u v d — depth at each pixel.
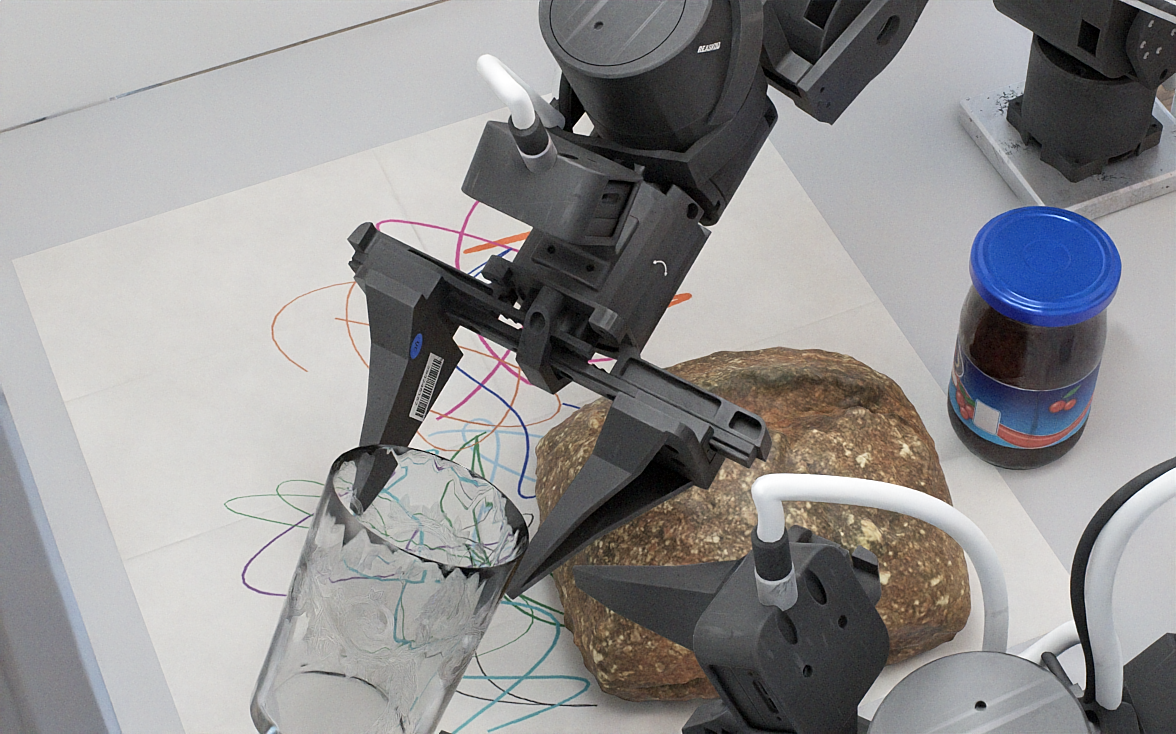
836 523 0.915
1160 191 1.123
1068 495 1.014
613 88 0.792
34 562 0.213
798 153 1.152
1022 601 0.978
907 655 0.948
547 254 0.831
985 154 1.145
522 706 0.950
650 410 0.802
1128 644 0.964
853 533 0.913
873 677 0.688
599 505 0.816
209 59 1.196
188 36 1.180
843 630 0.679
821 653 0.672
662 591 0.792
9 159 1.161
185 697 0.957
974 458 1.027
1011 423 0.992
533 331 0.830
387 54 1.205
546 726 0.944
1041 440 0.999
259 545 1.005
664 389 0.835
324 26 1.211
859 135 1.159
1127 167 1.121
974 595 0.981
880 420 0.945
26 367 1.074
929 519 0.650
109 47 1.165
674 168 0.832
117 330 1.087
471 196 0.772
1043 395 0.976
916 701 0.651
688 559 0.909
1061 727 0.636
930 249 1.109
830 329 1.077
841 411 0.945
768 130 0.867
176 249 1.119
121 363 1.073
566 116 0.850
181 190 1.145
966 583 0.942
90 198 1.143
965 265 1.102
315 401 1.056
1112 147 1.106
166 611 0.984
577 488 0.816
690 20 0.785
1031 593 0.981
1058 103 1.093
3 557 0.213
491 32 1.214
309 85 1.191
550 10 0.803
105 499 1.023
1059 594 0.980
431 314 0.848
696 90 0.803
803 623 0.667
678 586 0.788
